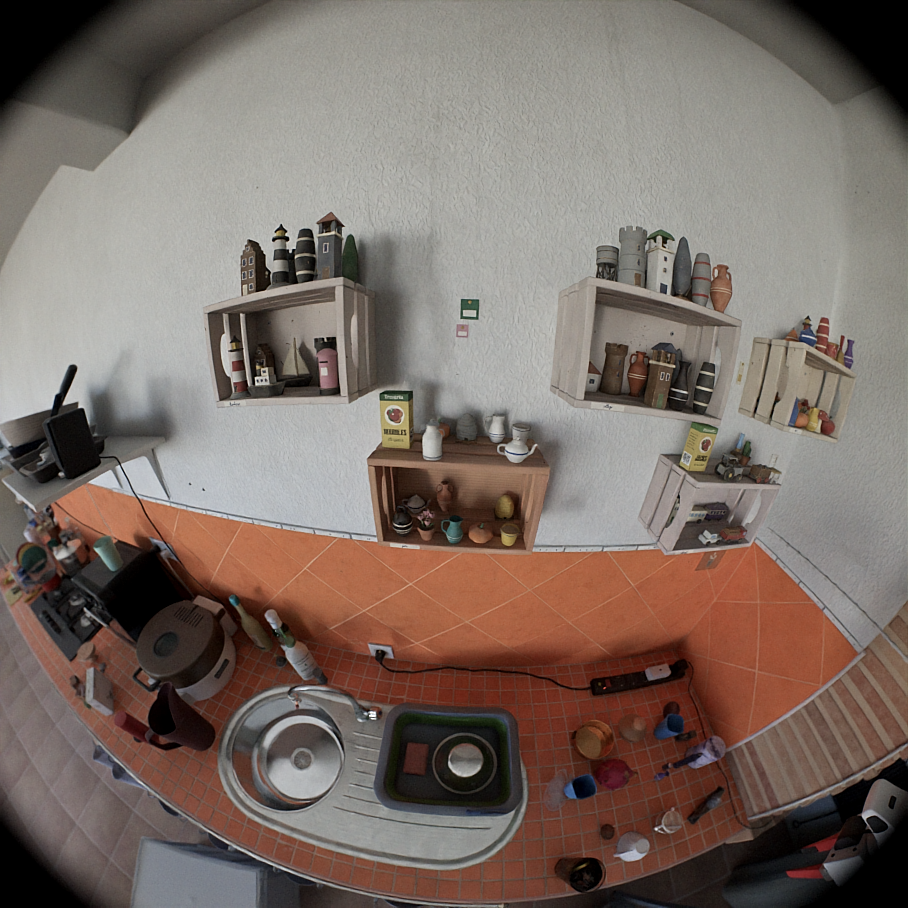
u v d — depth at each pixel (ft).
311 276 1.019
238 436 1.787
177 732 1.142
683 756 1.423
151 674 1.444
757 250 0.937
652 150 0.821
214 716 1.730
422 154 0.999
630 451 1.630
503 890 0.685
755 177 0.694
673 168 0.846
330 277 0.991
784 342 0.950
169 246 1.164
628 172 0.924
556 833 1.091
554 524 1.899
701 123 0.625
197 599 2.498
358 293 1.143
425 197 1.117
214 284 1.319
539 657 2.648
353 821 1.194
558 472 1.730
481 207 1.127
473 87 0.771
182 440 1.848
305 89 0.736
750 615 1.669
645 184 0.938
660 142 0.781
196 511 2.141
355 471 1.831
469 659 2.715
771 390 1.107
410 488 1.831
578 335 1.062
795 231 0.767
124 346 1.491
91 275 1.155
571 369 1.164
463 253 1.245
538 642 2.505
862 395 0.776
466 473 1.756
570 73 0.648
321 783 1.672
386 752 1.612
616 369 1.294
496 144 0.949
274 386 1.219
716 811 0.777
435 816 1.314
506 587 2.153
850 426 0.894
